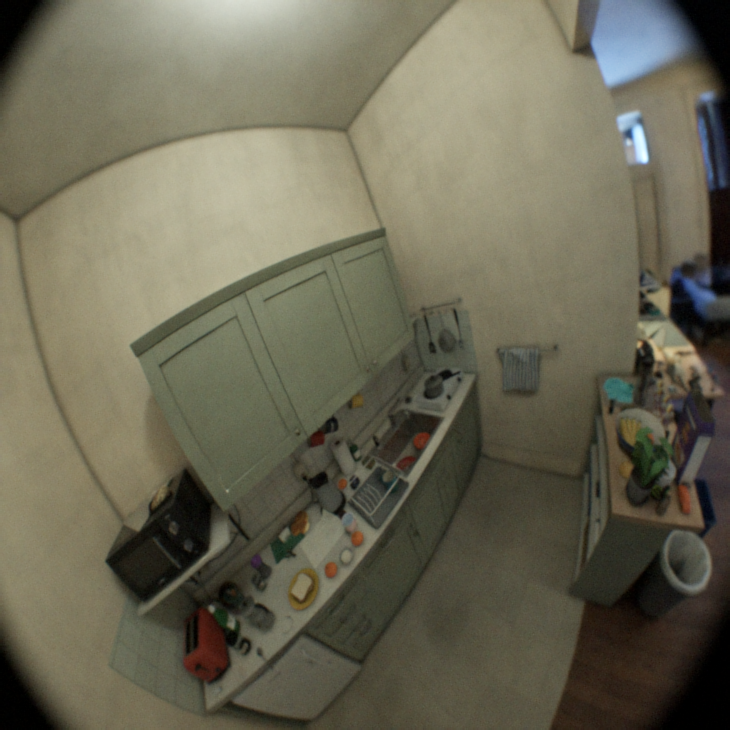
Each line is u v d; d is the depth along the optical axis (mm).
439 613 1014
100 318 592
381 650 938
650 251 834
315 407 1070
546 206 827
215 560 903
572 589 619
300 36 614
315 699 622
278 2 409
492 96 743
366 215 1719
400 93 1096
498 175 959
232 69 609
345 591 833
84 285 520
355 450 1476
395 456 1580
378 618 984
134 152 598
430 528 1314
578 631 449
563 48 345
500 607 847
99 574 310
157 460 771
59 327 431
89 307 547
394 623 1074
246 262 1110
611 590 405
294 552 1008
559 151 640
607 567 431
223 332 791
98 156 431
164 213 781
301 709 560
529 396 1360
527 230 973
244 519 1051
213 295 737
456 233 1349
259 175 1125
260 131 1097
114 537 485
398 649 911
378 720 562
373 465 1387
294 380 993
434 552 1418
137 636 303
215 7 304
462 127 963
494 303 1344
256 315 877
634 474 368
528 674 456
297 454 1304
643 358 505
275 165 1190
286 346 977
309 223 1374
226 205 1009
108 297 617
